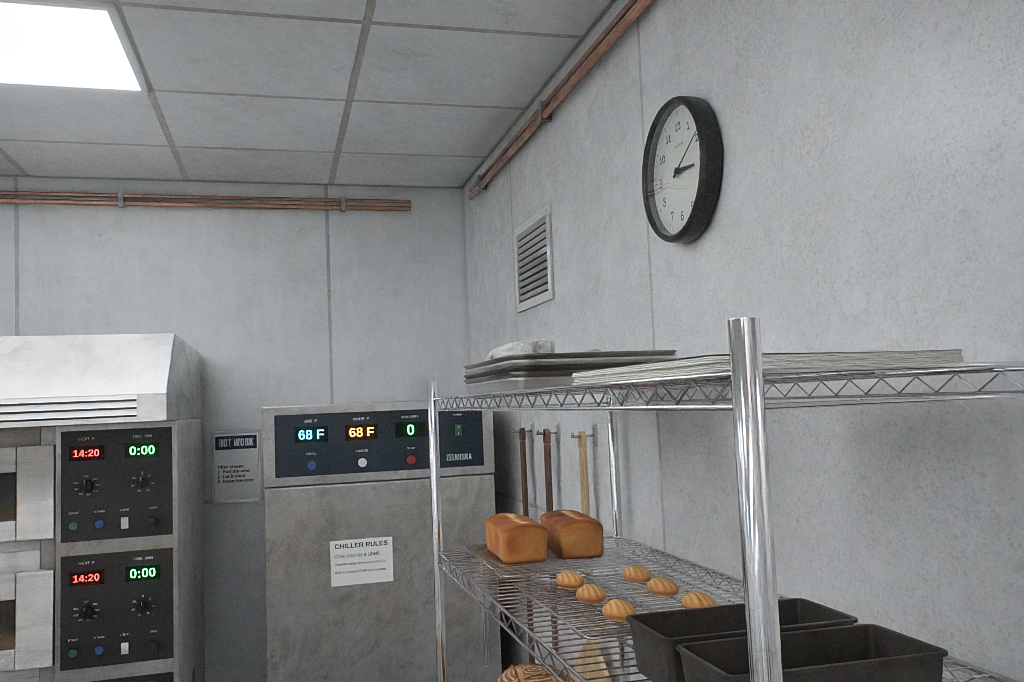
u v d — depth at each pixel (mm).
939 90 1180
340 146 3413
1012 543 1081
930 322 1202
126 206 3753
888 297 1282
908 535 1255
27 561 2711
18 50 2418
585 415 2550
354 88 2804
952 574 1176
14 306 3619
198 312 3791
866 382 1334
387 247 4014
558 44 2523
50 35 2330
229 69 2615
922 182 1212
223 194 3854
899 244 1258
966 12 1134
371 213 4008
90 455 2727
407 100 2931
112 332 3701
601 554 1827
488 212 3650
